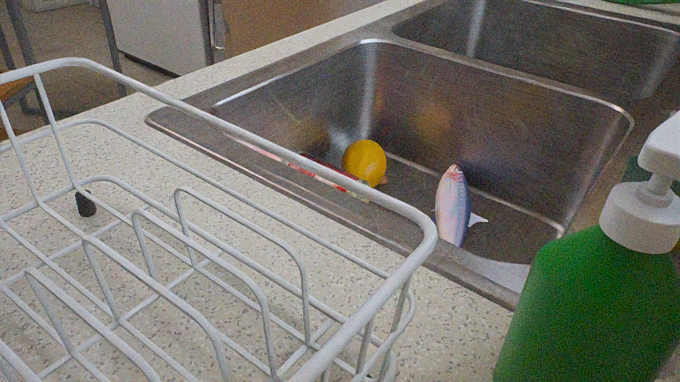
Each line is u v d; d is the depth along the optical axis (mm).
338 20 887
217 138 544
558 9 1009
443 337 349
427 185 831
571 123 697
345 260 406
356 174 767
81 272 383
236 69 698
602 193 494
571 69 1037
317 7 1704
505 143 765
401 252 414
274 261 401
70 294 365
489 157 789
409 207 258
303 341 314
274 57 739
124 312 354
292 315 359
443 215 727
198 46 2536
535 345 271
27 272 250
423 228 249
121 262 255
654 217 214
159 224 280
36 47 3088
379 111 872
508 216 775
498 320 364
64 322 346
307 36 815
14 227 420
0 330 338
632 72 976
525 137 743
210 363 325
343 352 336
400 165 876
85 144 526
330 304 368
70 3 3738
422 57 790
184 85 650
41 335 336
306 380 177
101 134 544
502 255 703
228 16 1675
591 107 674
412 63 804
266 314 257
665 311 228
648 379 251
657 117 631
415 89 819
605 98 670
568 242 251
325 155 831
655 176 216
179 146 532
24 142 386
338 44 786
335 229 436
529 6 1038
